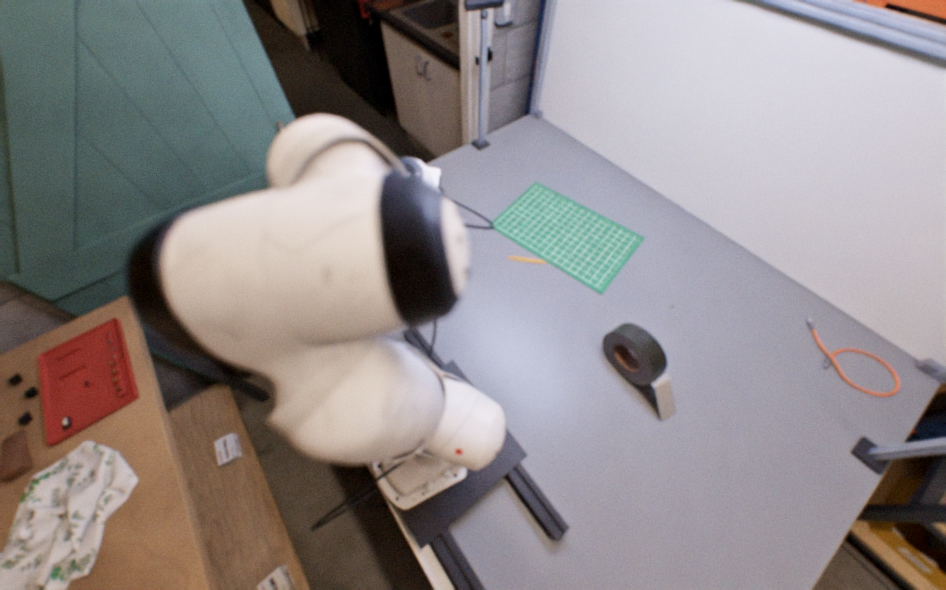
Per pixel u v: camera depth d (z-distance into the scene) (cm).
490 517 75.6
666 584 69.2
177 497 78.1
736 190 106.6
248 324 20.0
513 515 75.7
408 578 140.5
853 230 89.5
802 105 84.8
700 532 73.6
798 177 92.8
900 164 77.1
